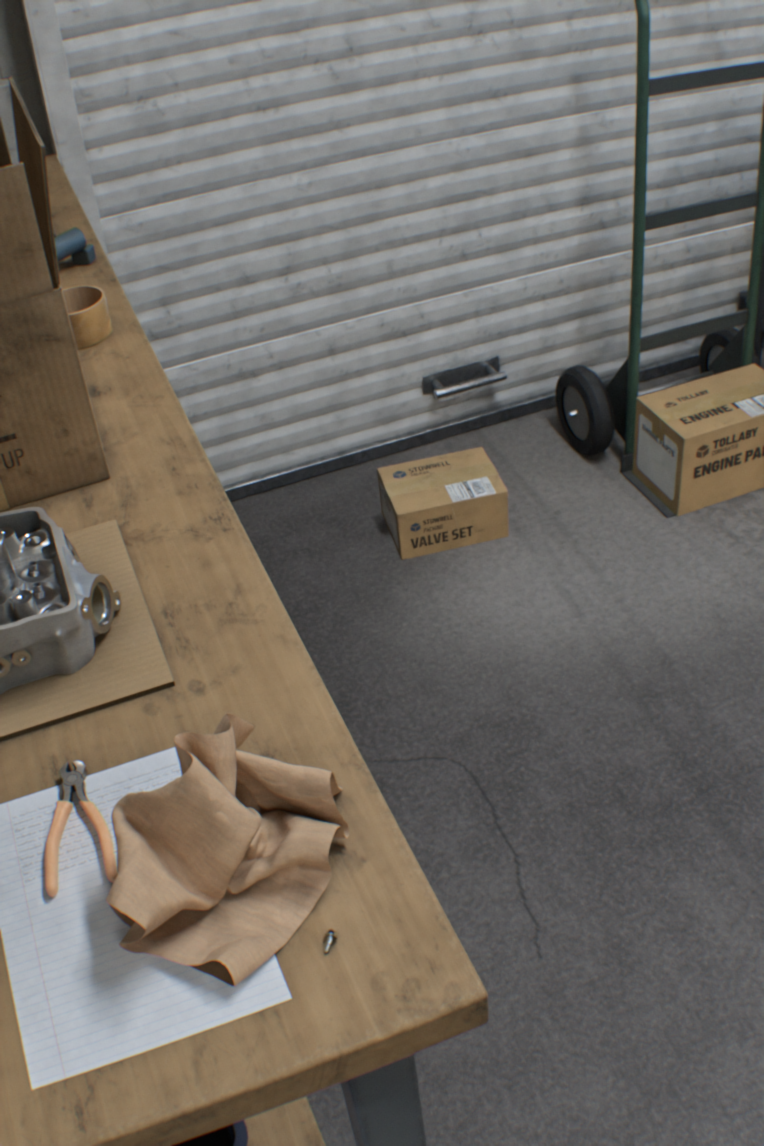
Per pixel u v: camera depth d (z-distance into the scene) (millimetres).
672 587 2314
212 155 2238
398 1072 780
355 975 699
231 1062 658
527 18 2304
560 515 2532
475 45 2299
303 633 2304
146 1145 642
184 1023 680
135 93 2107
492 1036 1593
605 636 2221
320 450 2711
